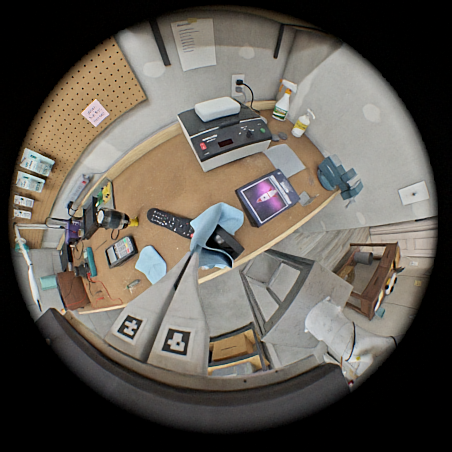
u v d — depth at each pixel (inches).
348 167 11.05
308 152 14.90
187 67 5.96
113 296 11.78
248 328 36.42
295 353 32.03
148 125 12.12
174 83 7.70
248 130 10.54
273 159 14.63
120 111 6.84
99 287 12.03
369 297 12.40
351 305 19.67
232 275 45.02
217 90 11.26
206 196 13.99
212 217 8.68
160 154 15.80
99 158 10.56
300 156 14.73
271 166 14.45
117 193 15.06
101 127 6.67
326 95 6.43
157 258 12.25
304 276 11.94
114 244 11.14
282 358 32.13
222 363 20.82
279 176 12.37
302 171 14.21
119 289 12.07
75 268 10.29
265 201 11.89
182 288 2.05
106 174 13.60
